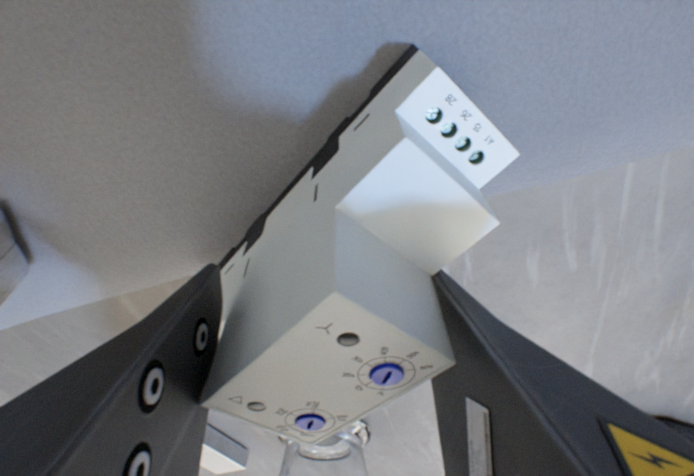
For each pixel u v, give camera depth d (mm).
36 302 158
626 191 133
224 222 135
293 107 111
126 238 138
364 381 73
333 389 75
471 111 82
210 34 99
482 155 91
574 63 104
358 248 73
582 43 101
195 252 143
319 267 68
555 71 105
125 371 53
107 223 134
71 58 101
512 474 53
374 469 270
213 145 117
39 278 150
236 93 108
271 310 75
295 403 78
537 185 128
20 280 133
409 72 89
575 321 176
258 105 110
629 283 161
